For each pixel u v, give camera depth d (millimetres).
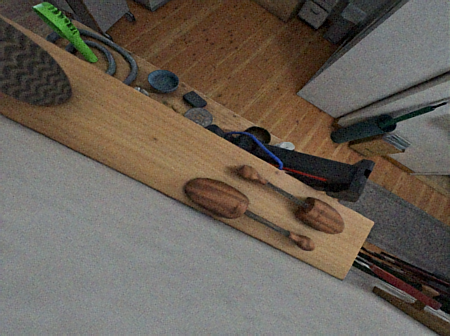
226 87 1545
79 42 539
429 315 324
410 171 1817
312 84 1499
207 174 270
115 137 249
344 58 1173
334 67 1265
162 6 1528
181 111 672
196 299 70
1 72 168
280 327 80
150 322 51
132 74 630
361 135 1427
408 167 1785
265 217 279
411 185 1844
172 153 263
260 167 290
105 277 58
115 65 634
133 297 56
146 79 661
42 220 70
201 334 55
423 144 1418
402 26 891
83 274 55
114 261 68
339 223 284
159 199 208
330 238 299
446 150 1366
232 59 1601
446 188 1949
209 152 275
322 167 291
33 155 138
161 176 255
